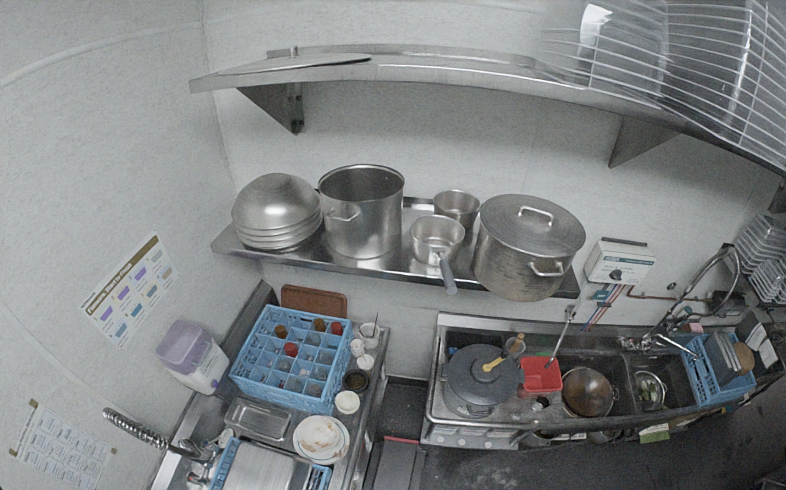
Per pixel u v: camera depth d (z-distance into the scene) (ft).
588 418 4.292
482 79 1.836
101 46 1.614
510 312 5.282
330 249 3.364
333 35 2.898
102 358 2.142
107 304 2.285
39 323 1.422
